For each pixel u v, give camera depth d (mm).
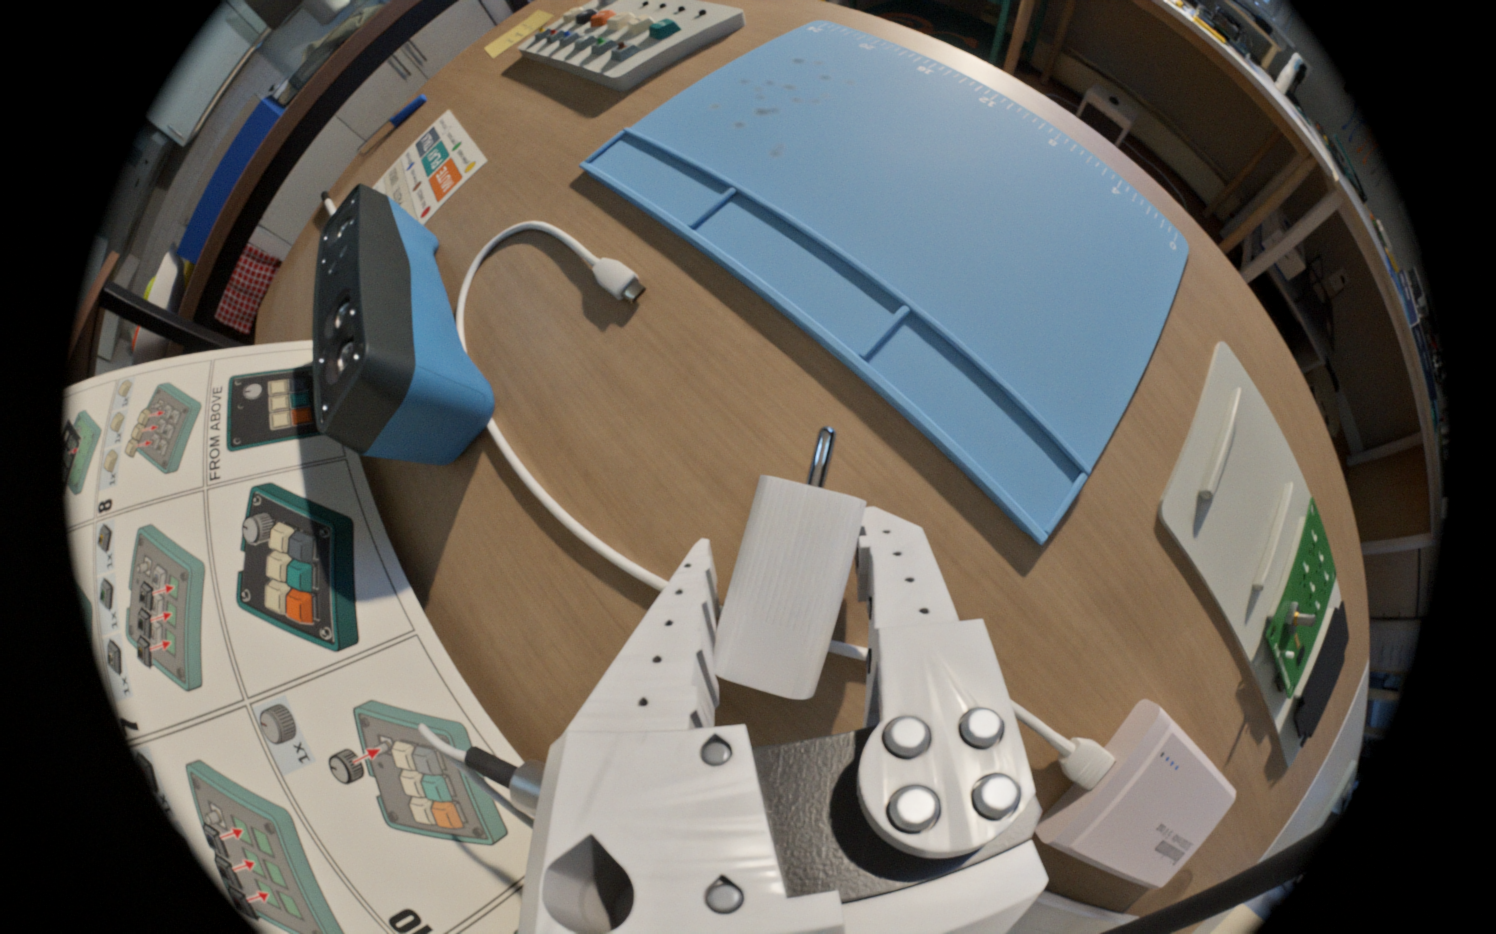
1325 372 550
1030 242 134
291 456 121
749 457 138
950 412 129
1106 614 109
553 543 143
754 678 86
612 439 147
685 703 61
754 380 143
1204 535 102
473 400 140
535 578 142
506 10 996
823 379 139
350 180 263
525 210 179
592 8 218
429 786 84
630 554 138
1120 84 779
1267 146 354
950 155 147
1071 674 107
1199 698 90
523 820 53
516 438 154
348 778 64
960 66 161
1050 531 114
